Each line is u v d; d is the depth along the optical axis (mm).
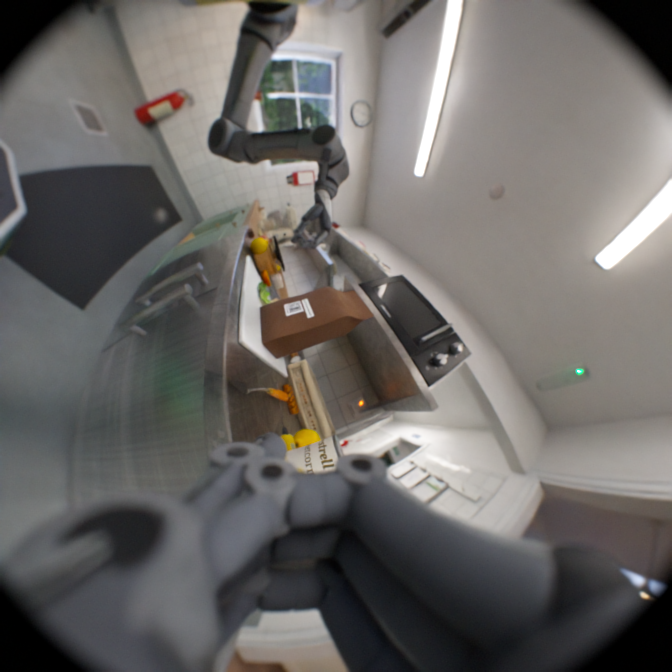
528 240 409
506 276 635
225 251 386
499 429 543
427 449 1363
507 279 635
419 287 1194
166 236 688
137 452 86
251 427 152
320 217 282
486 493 405
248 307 274
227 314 198
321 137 143
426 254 1279
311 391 421
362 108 648
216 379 141
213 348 163
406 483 951
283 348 333
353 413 634
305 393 424
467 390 1226
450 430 1458
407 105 445
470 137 338
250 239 492
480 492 441
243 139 155
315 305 350
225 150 172
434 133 489
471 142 358
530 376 577
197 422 127
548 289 389
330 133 137
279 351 337
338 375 774
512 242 509
